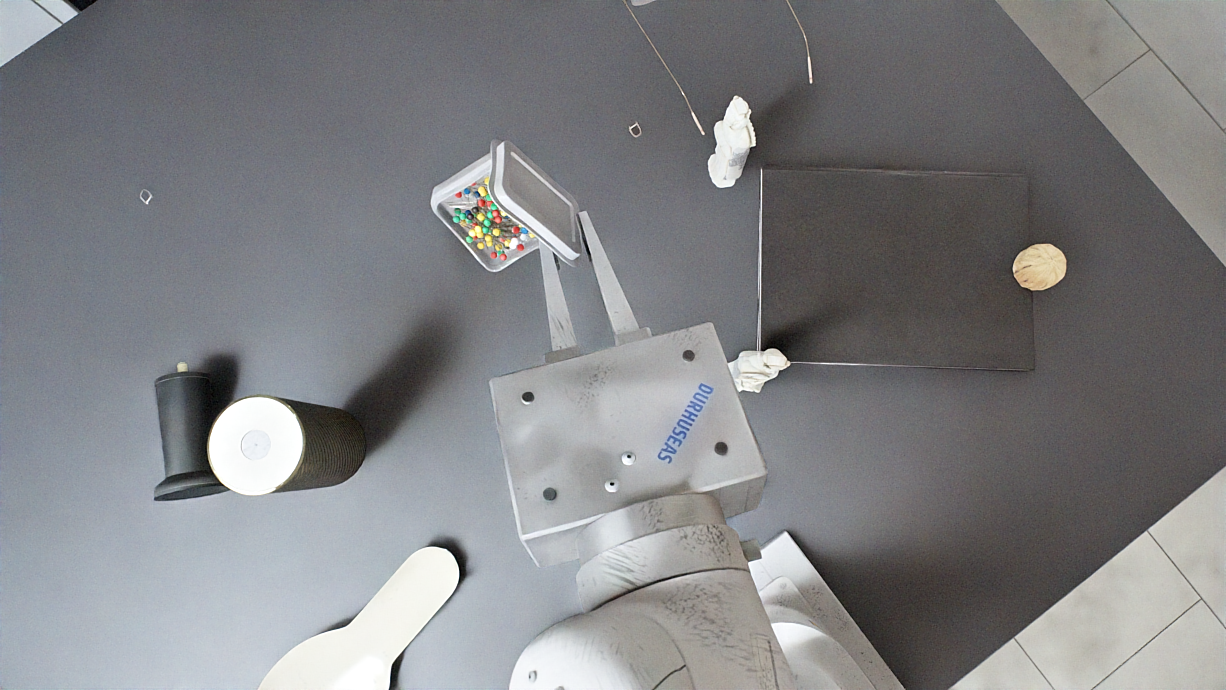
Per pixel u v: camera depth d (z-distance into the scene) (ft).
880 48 2.402
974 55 2.393
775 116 2.379
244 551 2.236
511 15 2.440
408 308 2.321
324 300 2.330
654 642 0.943
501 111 2.398
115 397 2.303
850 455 2.239
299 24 2.451
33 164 2.406
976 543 2.199
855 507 2.219
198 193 2.382
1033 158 2.346
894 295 2.176
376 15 2.449
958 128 2.363
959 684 4.328
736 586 1.078
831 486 2.228
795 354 2.160
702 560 1.074
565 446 1.207
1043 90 2.374
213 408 2.293
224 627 2.208
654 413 1.222
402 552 2.227
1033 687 4.318
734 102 1.960
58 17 3.634
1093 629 4.352
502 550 2.222
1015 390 2.254
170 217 2.374
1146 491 2.208
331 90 2.419
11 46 3.611
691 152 2.369
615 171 2.365
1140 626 4.349
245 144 2.401
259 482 1.727
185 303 2.337
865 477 2.230
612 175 2.364
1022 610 2.172
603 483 1.173
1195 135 4.725
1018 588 2.180
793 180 2.226
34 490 2.271
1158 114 4.747
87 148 2.410
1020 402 2.249
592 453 1.198
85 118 2.423
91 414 2.297
